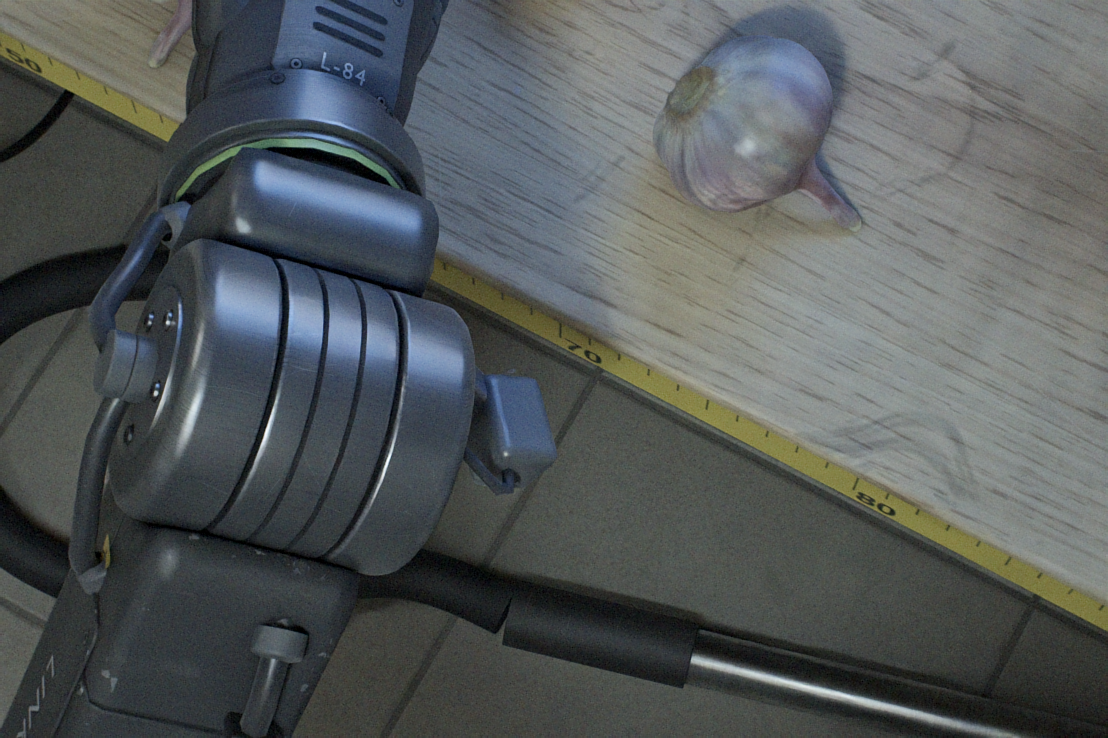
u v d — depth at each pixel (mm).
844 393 852
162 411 634
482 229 867
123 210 1808
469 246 865
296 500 639
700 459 1761
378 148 693
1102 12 893
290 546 655
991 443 848
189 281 643
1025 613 1734
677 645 1683
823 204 863
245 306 633
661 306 860
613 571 1738
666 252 866
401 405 641
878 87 884
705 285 863
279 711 675
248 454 631
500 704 1711
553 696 1713
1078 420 851
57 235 1802
